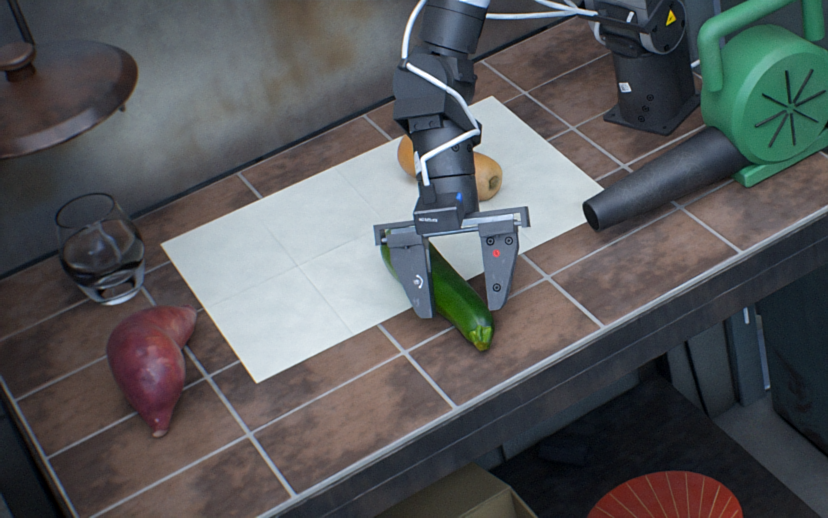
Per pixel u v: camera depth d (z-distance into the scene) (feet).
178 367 5.131
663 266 5.430
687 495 7.396
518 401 5.141
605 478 7.581
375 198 6.027
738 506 7.293
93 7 5.784
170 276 5.854
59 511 6.580
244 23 6.116
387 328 5.410
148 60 5.976
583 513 7.428
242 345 5.457
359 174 6.174
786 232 5.495
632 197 5.481
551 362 5.163
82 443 5.201
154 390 5.067
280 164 6.334
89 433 5.238
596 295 5.365
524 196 5.879
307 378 5.273
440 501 6.848
